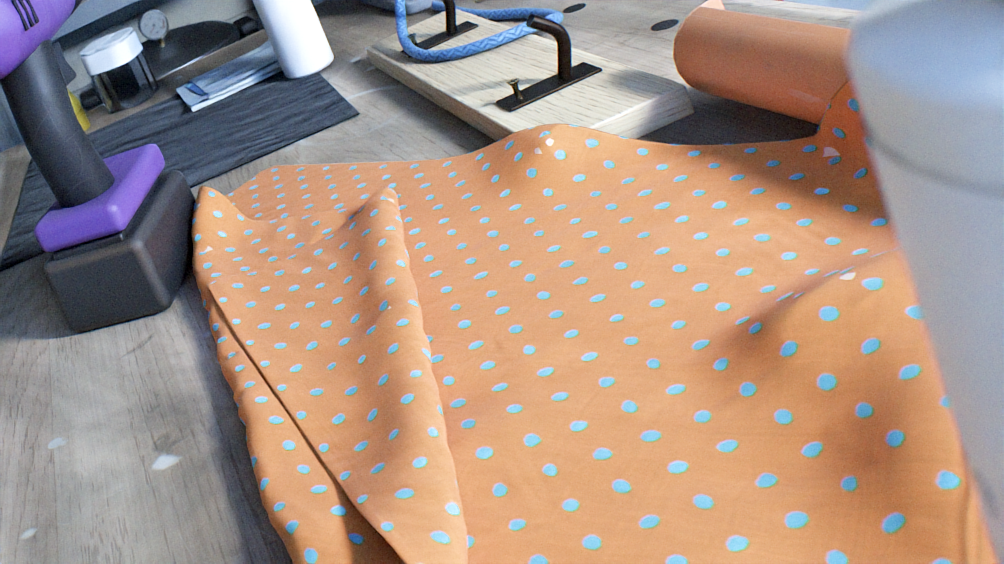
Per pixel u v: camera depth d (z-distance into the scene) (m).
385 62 0.860
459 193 0.594
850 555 0.278
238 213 0.685
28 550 0.453
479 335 0.453
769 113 0.532
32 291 0.755
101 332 0.635
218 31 2.066
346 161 0.727
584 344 0.415
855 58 0.101
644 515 0.323
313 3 2.381
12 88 0.615
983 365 0.097
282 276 0.582
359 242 0.565
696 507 0.317
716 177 0.490
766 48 0.492
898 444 0.288
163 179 0.692
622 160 0.540
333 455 0.409
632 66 0.666
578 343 0.418
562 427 0.375
